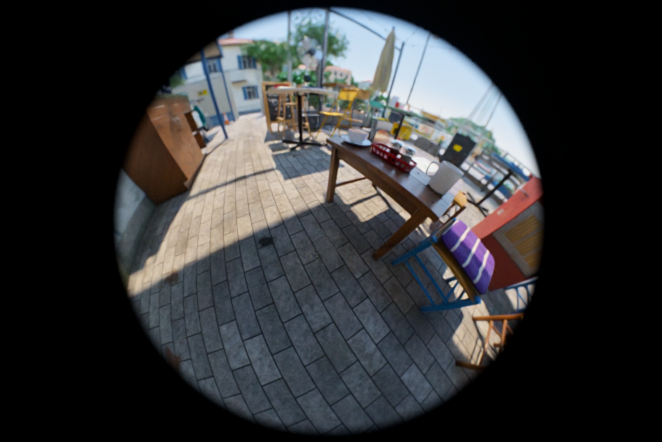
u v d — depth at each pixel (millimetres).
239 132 2168
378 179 426
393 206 924
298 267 567
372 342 383
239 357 288
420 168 443
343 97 1342
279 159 1251
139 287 290
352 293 514
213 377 206
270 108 1656
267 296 465
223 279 470
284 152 1386
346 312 460
